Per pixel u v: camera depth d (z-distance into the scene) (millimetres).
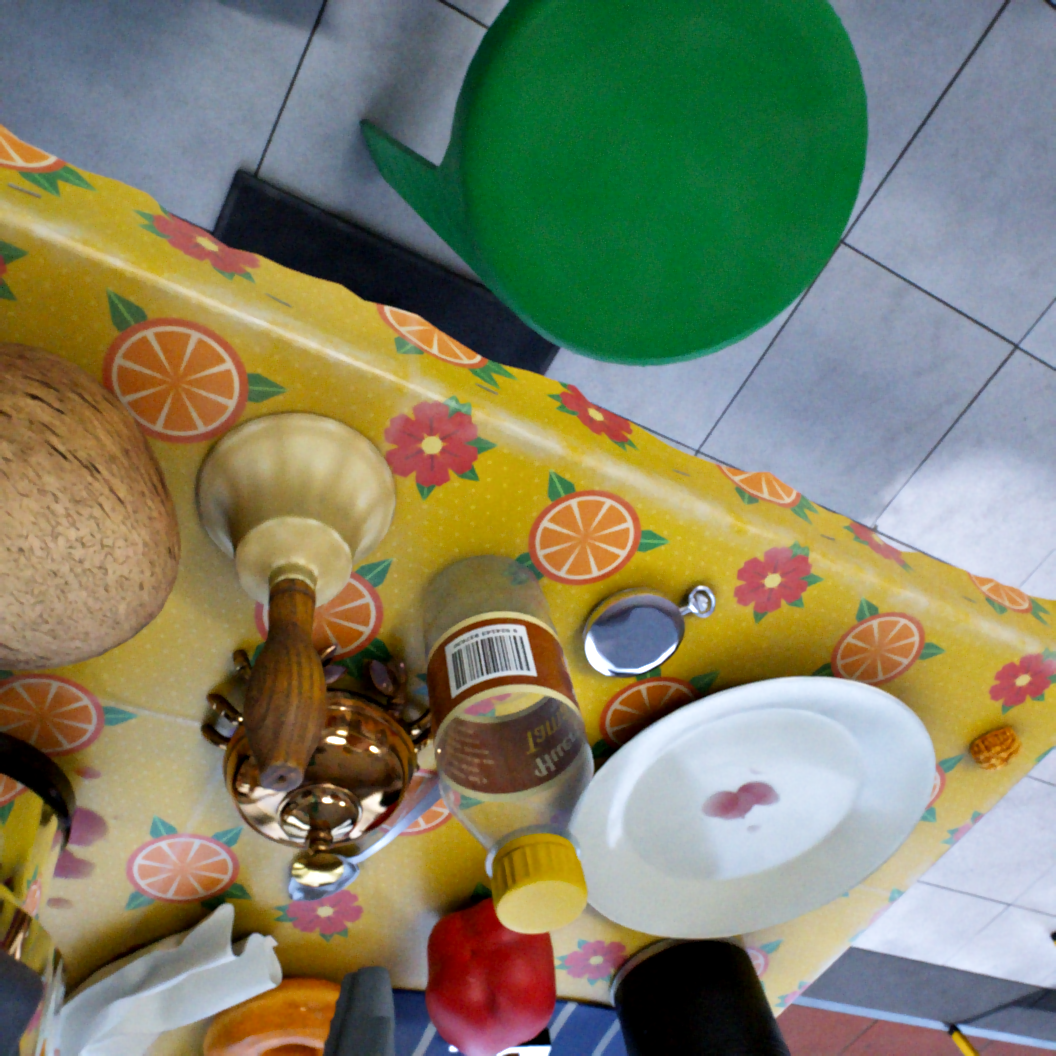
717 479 494
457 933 543
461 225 691
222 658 456
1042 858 2034
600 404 1267
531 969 527
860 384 1320
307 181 1056
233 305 369
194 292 363
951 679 552
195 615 440
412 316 437
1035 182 1203
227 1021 571
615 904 583
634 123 650
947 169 1174
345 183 1064
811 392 1313
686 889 603
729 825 580
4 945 360
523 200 664
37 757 450
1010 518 1500
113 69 967
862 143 681
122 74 971
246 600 440
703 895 607
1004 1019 2397
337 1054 210
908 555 560
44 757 453
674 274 713
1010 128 1160
